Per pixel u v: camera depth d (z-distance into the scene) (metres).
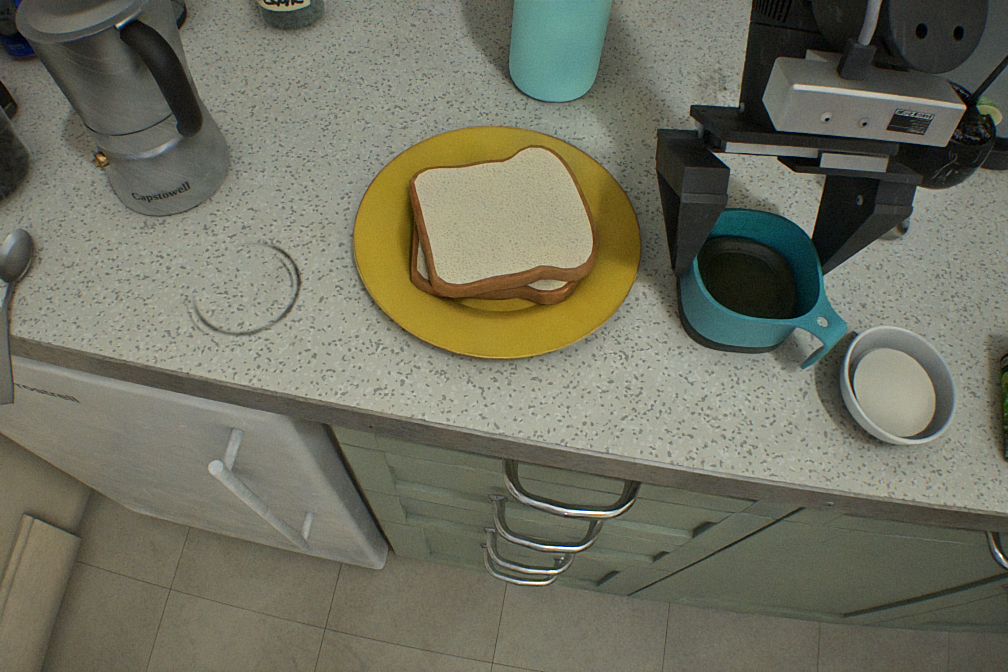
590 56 0.508
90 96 0.377
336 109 0.537
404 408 0.422
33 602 1.082
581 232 0.447
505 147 0.506
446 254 0.437
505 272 0.433
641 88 0.561
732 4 0.626
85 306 0.447
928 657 1.170
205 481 0.771
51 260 0.464
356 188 0.500
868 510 0.422
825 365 0.446
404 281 0.449
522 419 0.422
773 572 0.823
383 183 0.484
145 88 0.389
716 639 1.195
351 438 0.584
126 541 1.237
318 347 0.439
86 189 0.495
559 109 0.545
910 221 0.508
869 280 0.480
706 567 0.813
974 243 0.502
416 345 0.442
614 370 0.439
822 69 0.278
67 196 0.491
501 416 0.422
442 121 0.534
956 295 0.477
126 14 0.342
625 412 0.426
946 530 0.544
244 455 0.613
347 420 0.438
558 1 0.456
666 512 0.618
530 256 0.439
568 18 0.468
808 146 0.338
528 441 0.414
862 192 0.368
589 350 0.445
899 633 1.195
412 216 0.480
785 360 0.446
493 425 0.419
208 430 0.560
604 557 0.854
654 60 0.579
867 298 0.472
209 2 0.603
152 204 0.469
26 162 0.497
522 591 1.230
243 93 0.544
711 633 1.200
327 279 0.463
